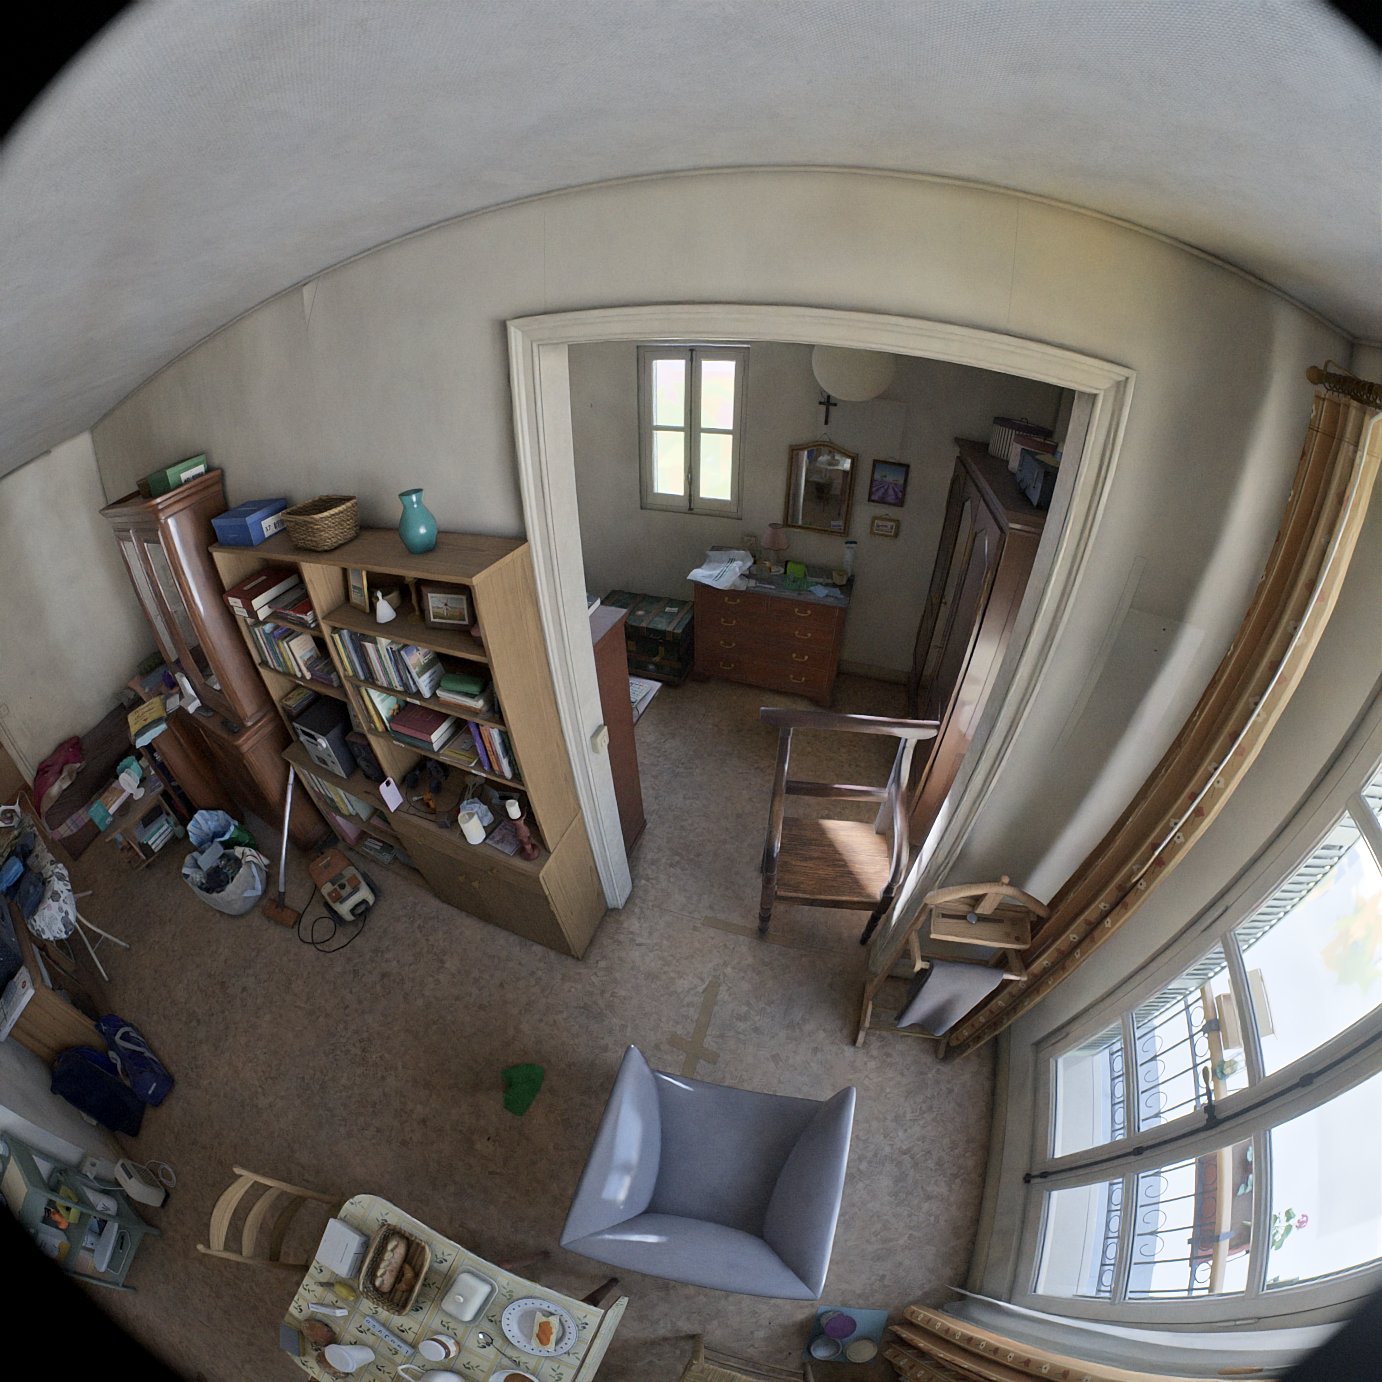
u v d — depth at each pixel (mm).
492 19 201
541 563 1401
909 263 790
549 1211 1222
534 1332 507
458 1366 352
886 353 1769
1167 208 450
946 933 1476
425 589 1389
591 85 388
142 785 2098
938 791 2472
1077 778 1321
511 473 1287
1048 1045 1480
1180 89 161
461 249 949
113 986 1284
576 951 2139
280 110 212
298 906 2157
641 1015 1998
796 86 404
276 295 1079
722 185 777
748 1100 1373
